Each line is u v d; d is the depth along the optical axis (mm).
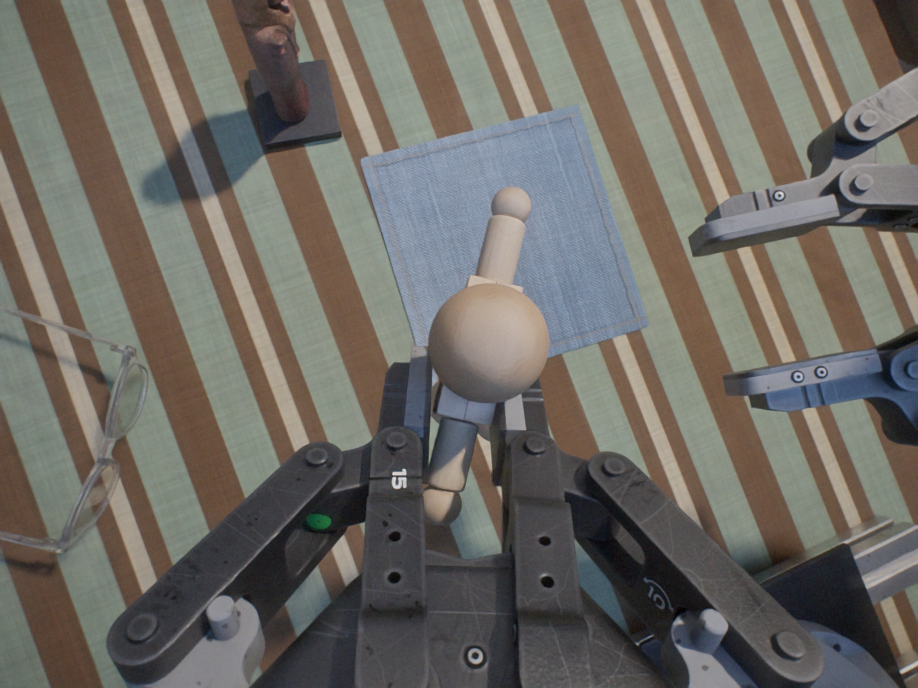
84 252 450
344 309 472
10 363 437
